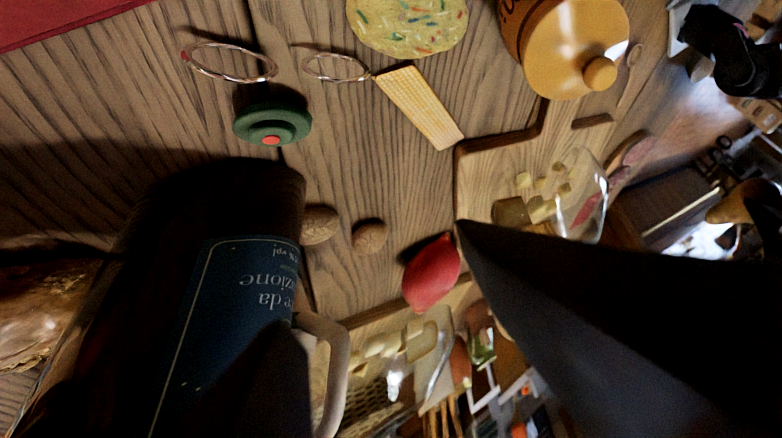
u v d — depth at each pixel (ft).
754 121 11.696
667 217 10.238
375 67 0.643
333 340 0.759
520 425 7.818
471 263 0.172
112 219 0.552
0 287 0.466
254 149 0.613
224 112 0.542
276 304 0.503
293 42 0.532
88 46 0.405
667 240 9.174
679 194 11.730
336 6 0.533
